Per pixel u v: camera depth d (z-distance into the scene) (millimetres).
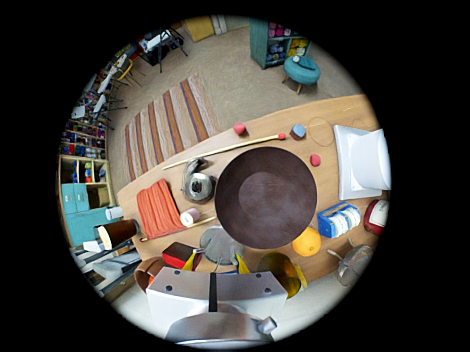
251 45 734
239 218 209
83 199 893
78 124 928
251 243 177
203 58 1041
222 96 1004
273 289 70
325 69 698
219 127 1019
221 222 182
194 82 1067
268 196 209
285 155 164
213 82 1020
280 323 125
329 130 174
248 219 213
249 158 185
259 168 205
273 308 58
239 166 193
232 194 212
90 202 1193
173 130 1130
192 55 1078
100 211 1103
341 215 142
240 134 219
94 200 1278
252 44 707
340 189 168
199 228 245
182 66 1113
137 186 288
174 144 1129
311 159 173
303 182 167
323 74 718
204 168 238
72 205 718
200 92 1052
